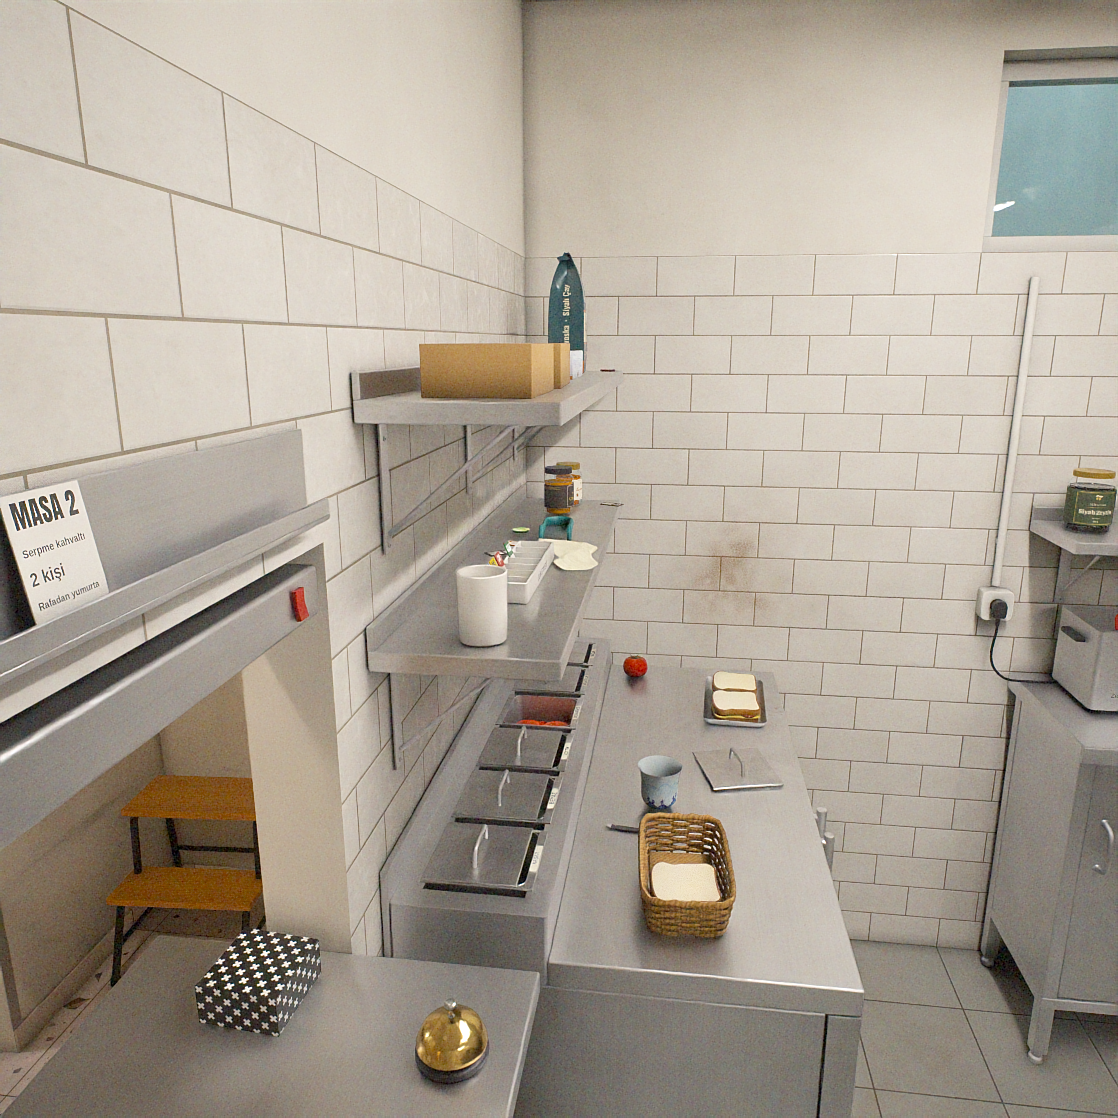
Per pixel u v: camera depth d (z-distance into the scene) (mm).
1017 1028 2270
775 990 1205
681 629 2440
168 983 1091
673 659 2465
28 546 529
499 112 1886
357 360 1100
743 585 2385
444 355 1109
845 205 2118
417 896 1271
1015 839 2301
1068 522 2095
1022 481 2220
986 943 2476
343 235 1041
